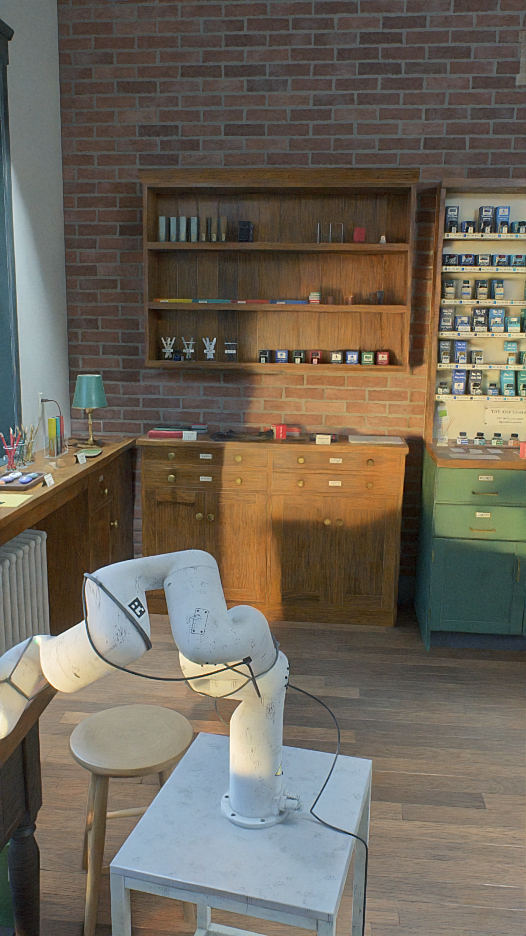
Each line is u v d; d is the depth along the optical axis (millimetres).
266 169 3514
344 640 3622
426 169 3674
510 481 3317
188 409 4018
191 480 3745
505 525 3356
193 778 1504
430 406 3710
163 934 1886
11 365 3341
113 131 3784
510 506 3341
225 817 1389
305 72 3646
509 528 3357
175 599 1105
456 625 3466
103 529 3640
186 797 1444
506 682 3226
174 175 3572
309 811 1409
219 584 1135
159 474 3755
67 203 3873
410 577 4060
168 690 3115
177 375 3988
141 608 1092
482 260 3635
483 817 2349
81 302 3964
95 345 4000
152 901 1993
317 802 1435
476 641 3544
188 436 3716
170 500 3775
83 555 3435
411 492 3985
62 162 3839
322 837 1339
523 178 3446
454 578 3431
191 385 3992
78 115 3786
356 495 3678
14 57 3249
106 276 3927
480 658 3450
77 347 4011
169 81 3713
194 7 3638
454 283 3731
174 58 3692
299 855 1293
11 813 1471
